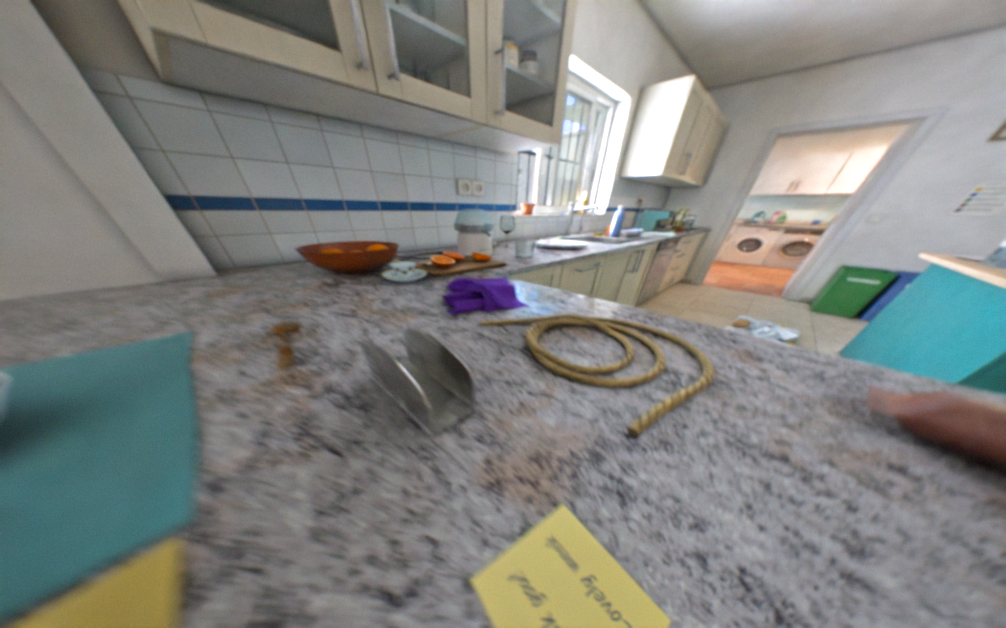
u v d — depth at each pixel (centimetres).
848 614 14.2
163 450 22.5
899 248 232.8
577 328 47.4
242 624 13.5
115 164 58.7
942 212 212.3
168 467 21.1
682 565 16.0
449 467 21.8
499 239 162.8
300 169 86.5
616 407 28.7
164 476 20.4
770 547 17.0
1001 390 87.3
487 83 84.1
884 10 160.7
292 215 90.2
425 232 126.8
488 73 82.9
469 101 82.7
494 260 99.3
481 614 14.0
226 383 31.4
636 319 51.7
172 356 36.1
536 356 36.9
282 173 84.0
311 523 17.8
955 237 213.1
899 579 15.6
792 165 418.0
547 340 42.9
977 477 21.8
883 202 228.4
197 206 75.1
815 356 39.6
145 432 24.2
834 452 23.8
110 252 69.0
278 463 21.8
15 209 58.1
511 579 15.3
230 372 33.4
